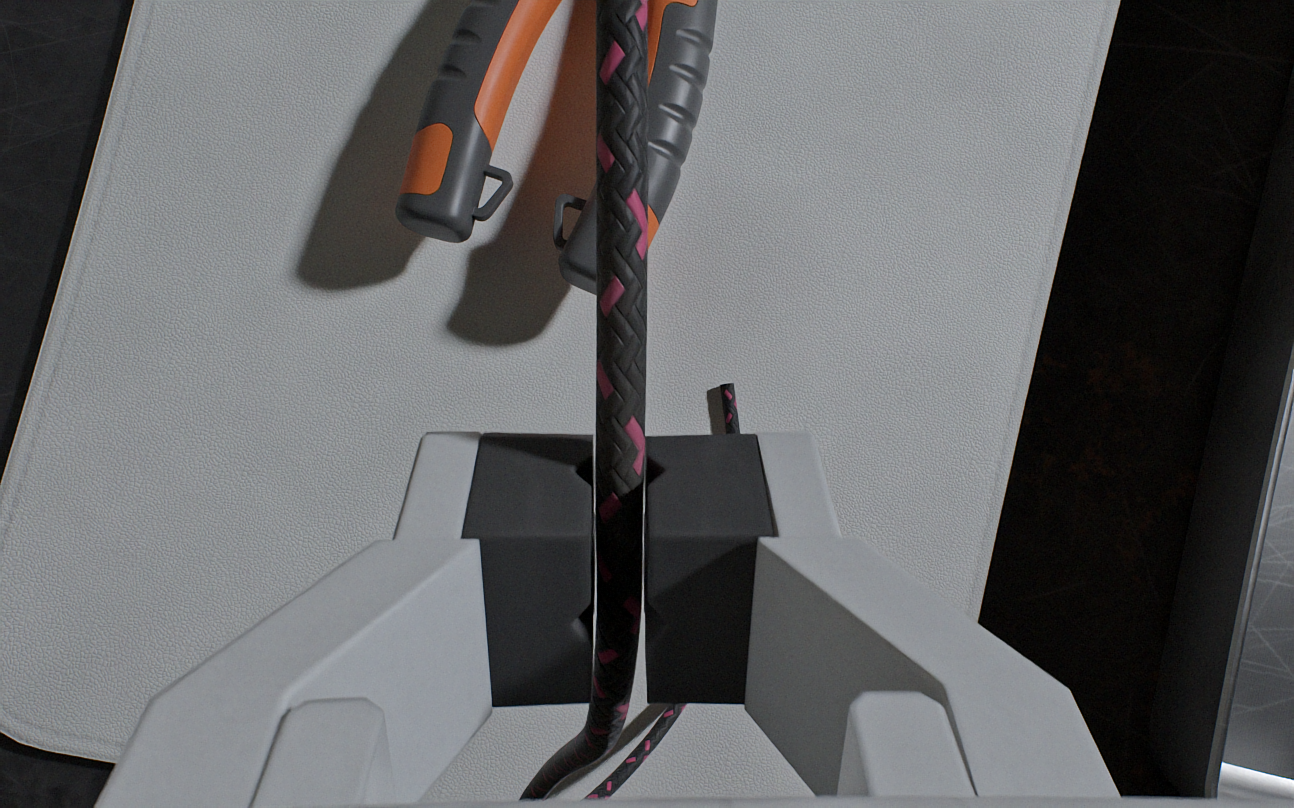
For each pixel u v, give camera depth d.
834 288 0.323
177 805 0.062
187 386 0.310
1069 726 0.069
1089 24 0.332
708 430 0.319
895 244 0.325
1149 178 0.335
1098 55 0.332
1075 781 0.065
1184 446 0.331
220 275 0.313
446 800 0.309
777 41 0.326
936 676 0.072
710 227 0.322
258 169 0.315
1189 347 0.333
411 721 0.083
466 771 0.309
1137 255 0.333
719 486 0.091
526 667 0.092
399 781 0.084
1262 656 0.325
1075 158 0.330
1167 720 0.307
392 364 0.314
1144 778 0.325
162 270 0.312
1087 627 0.326
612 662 0.104
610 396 0.090
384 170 0.317
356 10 0.319
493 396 0.315
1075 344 0.331
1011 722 0.069
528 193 0.319
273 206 0.314
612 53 0.087
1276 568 0.327
